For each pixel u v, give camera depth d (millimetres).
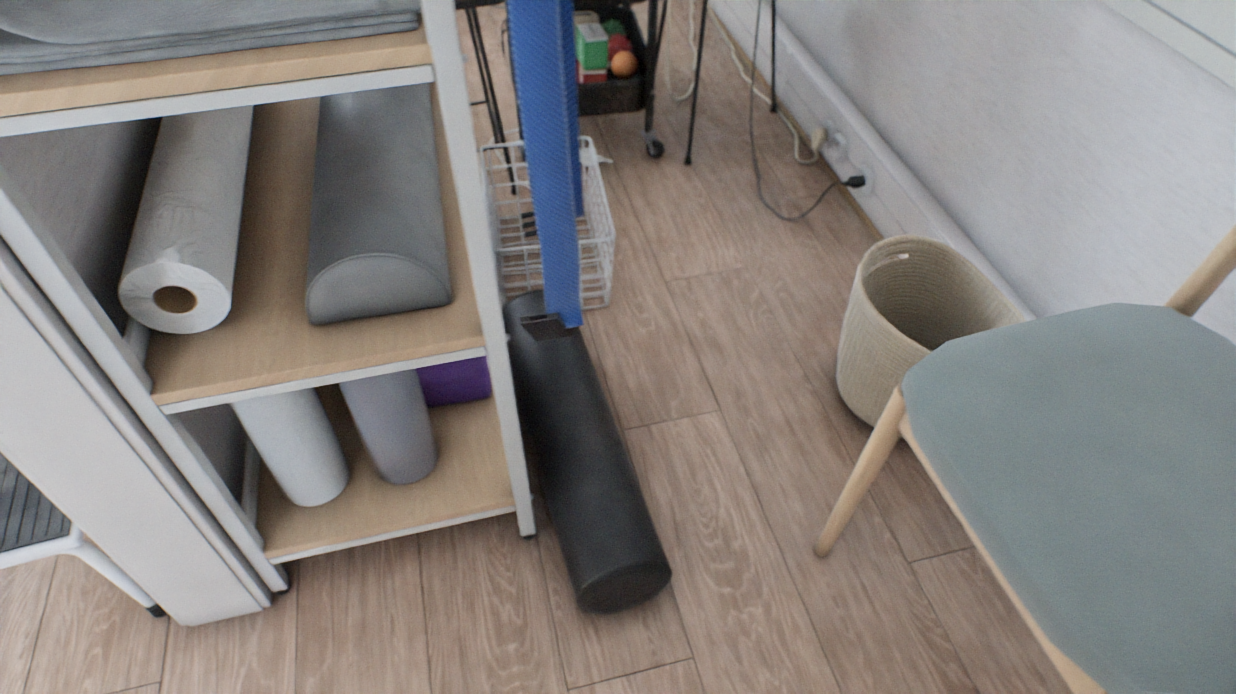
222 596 1148
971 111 1483
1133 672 678
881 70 1756
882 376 1321
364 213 917
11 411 797
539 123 721
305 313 941
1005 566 770
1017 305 1430
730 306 1650
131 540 999
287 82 643
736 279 1706
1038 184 1347
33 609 1209
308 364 886
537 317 914
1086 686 738
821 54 2012
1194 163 1058
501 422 1041
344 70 646
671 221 1842
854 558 1260
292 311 943
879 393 1346
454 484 1207
